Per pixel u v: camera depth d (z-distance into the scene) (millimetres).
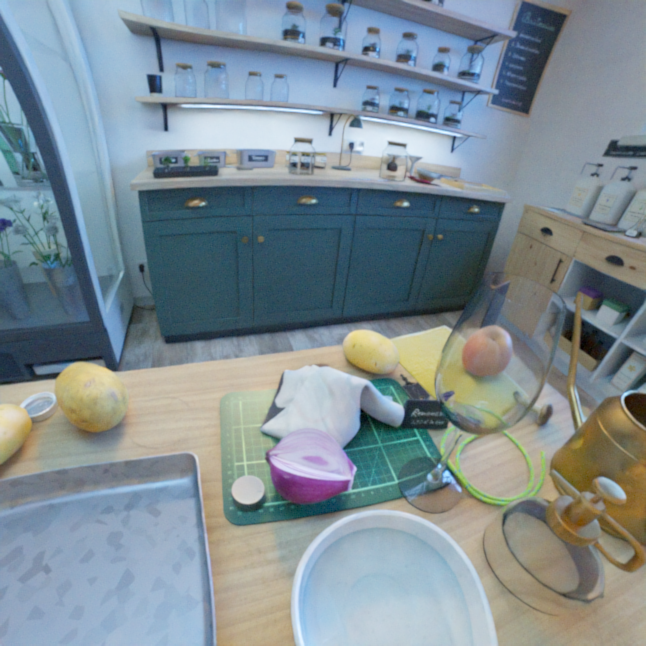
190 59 1469
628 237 1480
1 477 273
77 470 261
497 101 2099
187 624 200
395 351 446
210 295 1695
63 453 302
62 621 197
